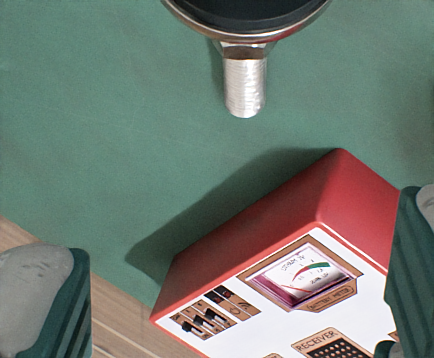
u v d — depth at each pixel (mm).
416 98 290
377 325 330
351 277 313
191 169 349
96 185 374
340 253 307
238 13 227
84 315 139
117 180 368
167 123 335
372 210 312
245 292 340
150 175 359
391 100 294
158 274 407
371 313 325
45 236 414
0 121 364
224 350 375
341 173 310
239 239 342
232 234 351
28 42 326
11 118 361
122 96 332
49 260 134
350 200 308
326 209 301
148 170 357
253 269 328
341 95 299
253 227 338
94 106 340
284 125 317
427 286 116
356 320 331
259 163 335
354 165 315
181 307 361
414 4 264
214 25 231
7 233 431
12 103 354
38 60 332
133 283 419
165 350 463
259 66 282
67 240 410
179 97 323
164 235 385
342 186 309
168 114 331
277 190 339
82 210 390
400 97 291
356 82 293
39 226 410
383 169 317
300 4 227
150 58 314
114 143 352
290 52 293
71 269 135
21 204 402
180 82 318
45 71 335
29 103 351
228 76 288
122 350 478
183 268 374
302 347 355
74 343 133
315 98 303
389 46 278
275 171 335
